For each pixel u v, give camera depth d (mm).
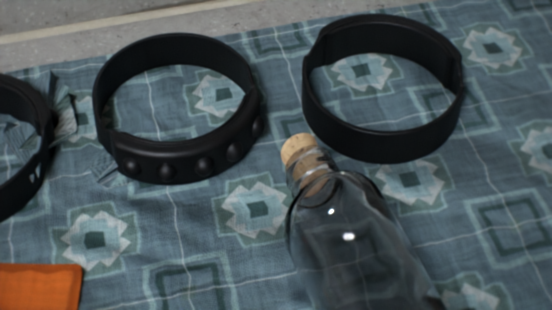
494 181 392
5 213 382
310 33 460
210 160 388
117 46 460
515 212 378
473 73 438
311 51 430
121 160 392
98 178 391
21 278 362
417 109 422
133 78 442
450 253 367
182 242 375
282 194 391
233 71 433
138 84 439
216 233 378
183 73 444
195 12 476
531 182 391
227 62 434
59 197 392
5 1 453
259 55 451
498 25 462
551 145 405
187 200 390
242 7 478
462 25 463
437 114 420
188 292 356
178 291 357
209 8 477
